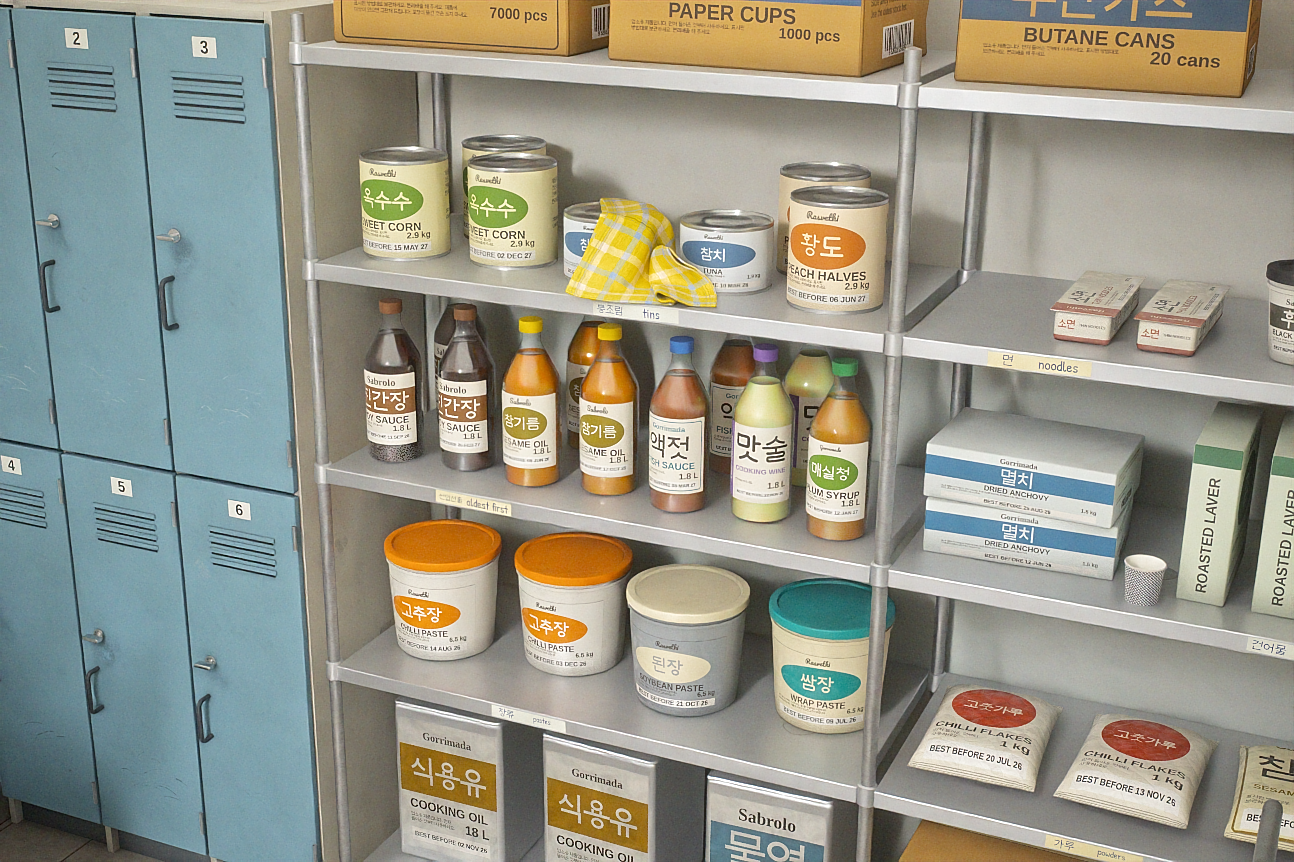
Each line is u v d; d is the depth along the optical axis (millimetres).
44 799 3635
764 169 3034
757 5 2500
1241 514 2546
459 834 3307
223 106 2890
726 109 3029
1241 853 2604
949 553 2685
